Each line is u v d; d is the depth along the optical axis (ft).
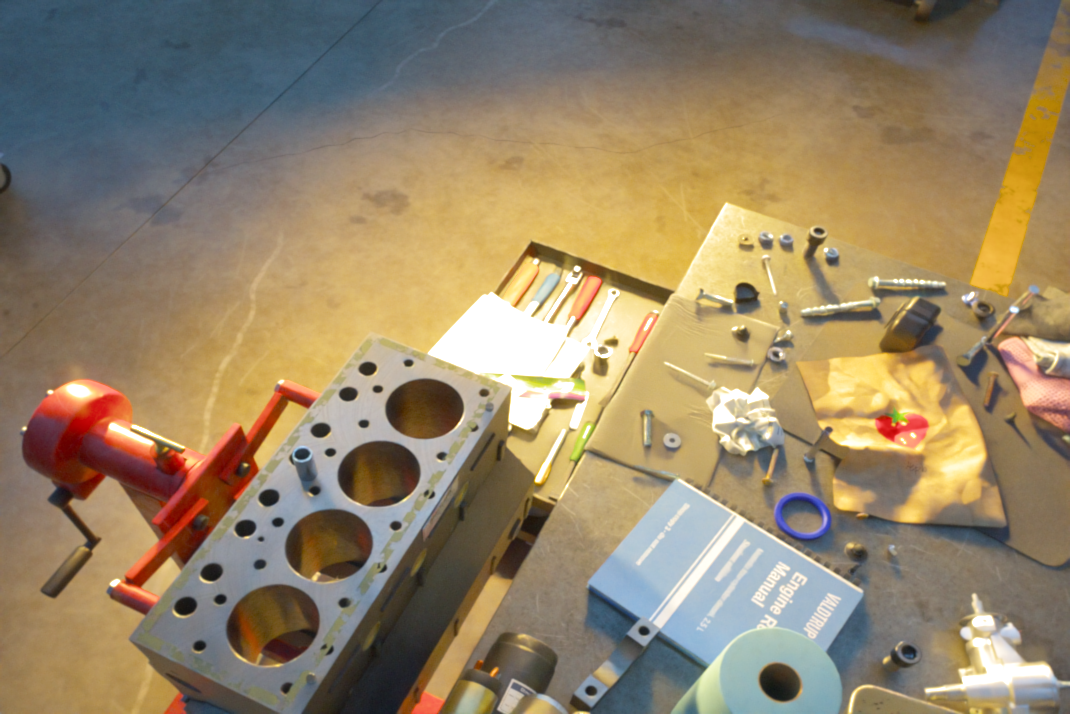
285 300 8.301
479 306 6.892
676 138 9.756
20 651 6.463
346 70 10.108
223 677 3.098
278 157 9.308
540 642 3.665
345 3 10.775
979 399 4.711
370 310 8.285
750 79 10.363
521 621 3.956
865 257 5.232
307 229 8.788
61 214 8.741
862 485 4.373
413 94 9.942
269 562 3.331
